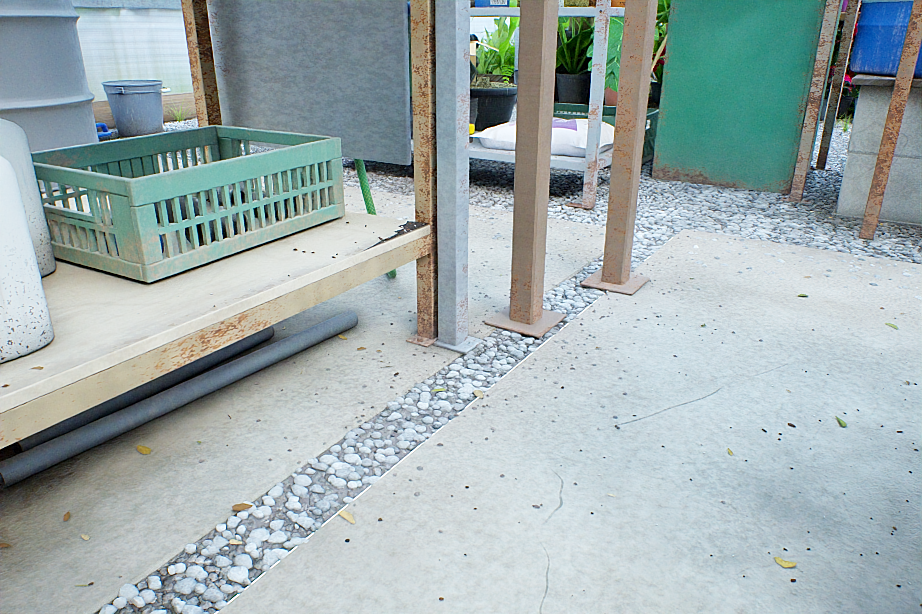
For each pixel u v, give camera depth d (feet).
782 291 4.949
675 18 7.795
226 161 3.167
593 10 6.453
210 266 3.205
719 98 7.819
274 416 3.361
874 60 6.536
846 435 3.224
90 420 3.228
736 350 4.056
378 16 3.860
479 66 19.678
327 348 4.061
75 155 3.516
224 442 3.152
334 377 3.731
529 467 2.984
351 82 4.107
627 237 4.866
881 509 2.735
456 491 2.830
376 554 2.494
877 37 6.482
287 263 3.249
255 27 4.369
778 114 7.553
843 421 3.326
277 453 3.074
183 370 3.639
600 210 7.098
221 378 3.565
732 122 7.827
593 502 2.768
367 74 4.026
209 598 2.311
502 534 2.594
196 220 3.088
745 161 7.886
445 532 2.603
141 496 2.793
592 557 2.484
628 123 4.591
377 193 7.716
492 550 2.515
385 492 2.822
